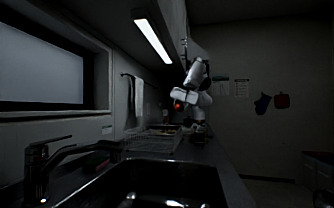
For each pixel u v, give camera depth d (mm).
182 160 696
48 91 614
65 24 544
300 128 2083
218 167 615
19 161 407
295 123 2096
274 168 2150
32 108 527
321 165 1722
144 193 708
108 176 580
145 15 551
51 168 369
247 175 2221
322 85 2029
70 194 420
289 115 2112
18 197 394
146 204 656
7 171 382
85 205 461
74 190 440
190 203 654
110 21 642
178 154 786
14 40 501
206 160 697
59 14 527
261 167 2186
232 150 2272
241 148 2245
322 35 2031
